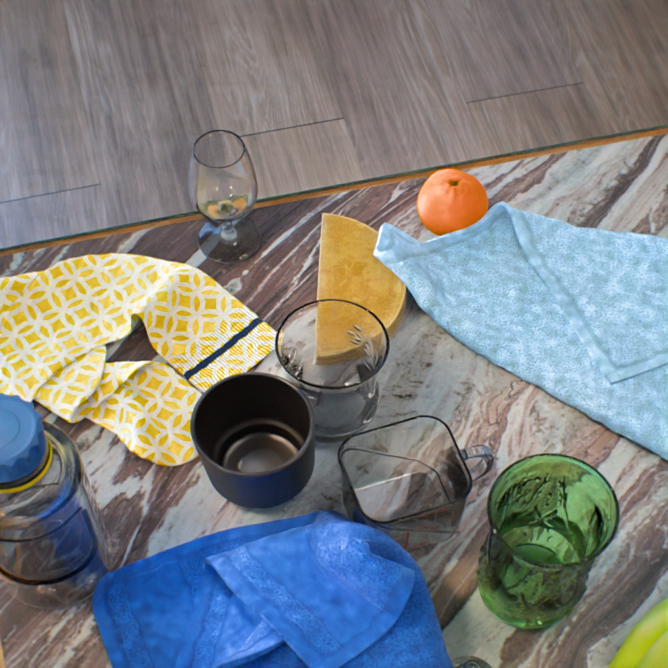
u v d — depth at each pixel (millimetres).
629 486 1089
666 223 1216
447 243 1183
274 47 2290
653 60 2276
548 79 2254
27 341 1151
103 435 1113
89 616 1036
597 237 1193
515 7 2335
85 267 1187
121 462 1101
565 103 2229
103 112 2222
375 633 973
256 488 1019
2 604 1041
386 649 972
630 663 977
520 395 1130
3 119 2216
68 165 2169
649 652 951
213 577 1042
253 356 1147
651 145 1260
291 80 2254
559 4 2339
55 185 2149
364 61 2274
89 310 1168
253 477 998
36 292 1166
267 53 2284
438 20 2320
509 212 1190
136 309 1137
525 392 1131
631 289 1169
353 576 970
